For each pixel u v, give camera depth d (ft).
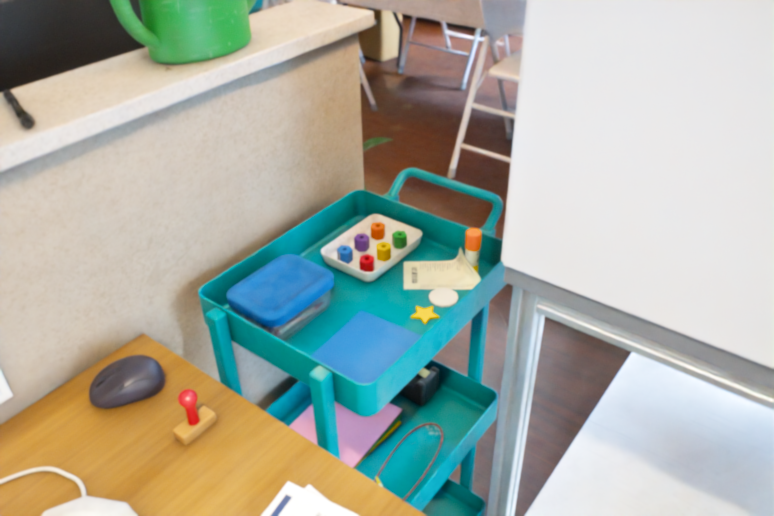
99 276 2.772
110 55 3.738
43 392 2.741
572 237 2.521
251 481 2.382
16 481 2.399
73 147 2.483
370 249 3.672
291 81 3.293
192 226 3.093
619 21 2.043
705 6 1.879
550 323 6.741
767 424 4.666
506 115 8.714
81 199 2.584
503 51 13.875
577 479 4.323
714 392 4.922
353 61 3.624
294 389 4.054
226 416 2.636
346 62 3.580
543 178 2.477
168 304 3.137
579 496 4.219
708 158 2.073
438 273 3.481
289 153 3.461
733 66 1.908
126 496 2.340
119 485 2.378
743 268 2.170
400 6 9.806
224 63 2.866
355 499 2.314
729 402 4.839
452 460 3.650
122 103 2.518
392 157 9.901
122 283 2.879
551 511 4.135
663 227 2.274
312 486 2.360
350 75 3.644
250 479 2.389
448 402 4.155
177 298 3.170
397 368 2.709
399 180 3.811
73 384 2.797
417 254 3.632
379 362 2.934
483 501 4.580
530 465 5.325
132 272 2.903
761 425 4.659
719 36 1.894
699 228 2.198
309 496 2.304
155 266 2.996
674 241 2.274
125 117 2.543
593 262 2.516
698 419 4.715
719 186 2.093
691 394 4.911
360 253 3.642
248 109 3.127
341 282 3.436
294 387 4.047
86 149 2.529
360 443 3.856
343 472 2.407
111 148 2.614
